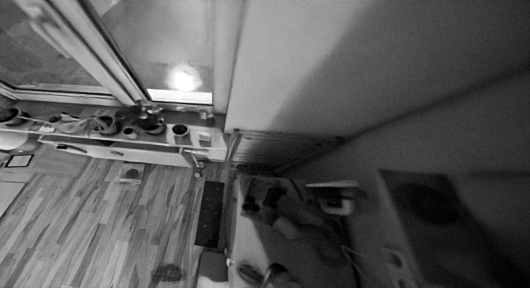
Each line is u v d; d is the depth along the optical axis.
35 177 1.660
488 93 0.383
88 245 1.329
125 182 1.588
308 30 0.316
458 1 0.249
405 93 0.451
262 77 0.454
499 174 0.279
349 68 0.391
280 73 0.432
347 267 0.646
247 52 0.381
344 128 0.690
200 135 0.829
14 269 1.262
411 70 0.377
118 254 1.289
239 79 0.472
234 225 0.884
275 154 1.209
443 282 0.325
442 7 0.259
